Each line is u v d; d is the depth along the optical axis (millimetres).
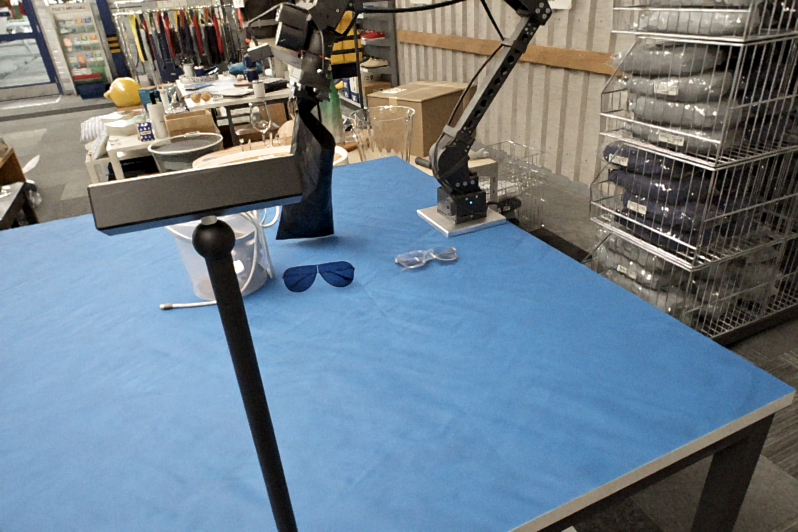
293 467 685
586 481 638
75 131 6810
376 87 6243
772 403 735
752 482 1643
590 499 634
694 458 727
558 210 3593
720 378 780
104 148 4162
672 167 1838
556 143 3932
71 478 692
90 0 9253
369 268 1149
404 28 5841
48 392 849
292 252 1243
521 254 1162
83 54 9332
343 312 1001
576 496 621
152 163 5257
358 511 622
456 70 5049
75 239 1394
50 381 873
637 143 1951
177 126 3603
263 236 1011
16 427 783
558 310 962
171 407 800
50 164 5468
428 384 808
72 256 1301
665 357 829
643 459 661
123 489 671
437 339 908
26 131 7004
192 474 685
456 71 5053
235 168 335
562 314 950
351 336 931
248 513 629
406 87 2460
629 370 807
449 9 4836
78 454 728
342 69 4825
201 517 628
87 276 1201
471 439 707
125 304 1079
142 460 711
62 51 9070
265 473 451
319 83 1065
